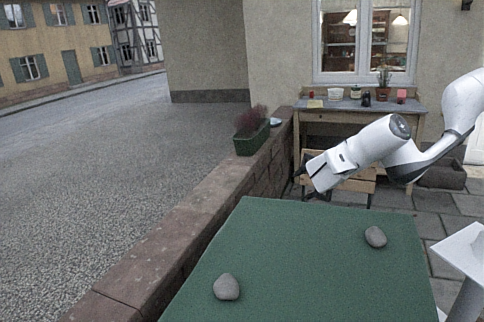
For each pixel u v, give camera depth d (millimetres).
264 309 812
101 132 5660
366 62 2818
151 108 7414
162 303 1030
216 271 971
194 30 6657
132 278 992
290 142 2990
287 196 2754
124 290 941
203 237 1257
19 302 1736
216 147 4210
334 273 912
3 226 2642
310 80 3054
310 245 1051
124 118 6637
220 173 1744
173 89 7626
